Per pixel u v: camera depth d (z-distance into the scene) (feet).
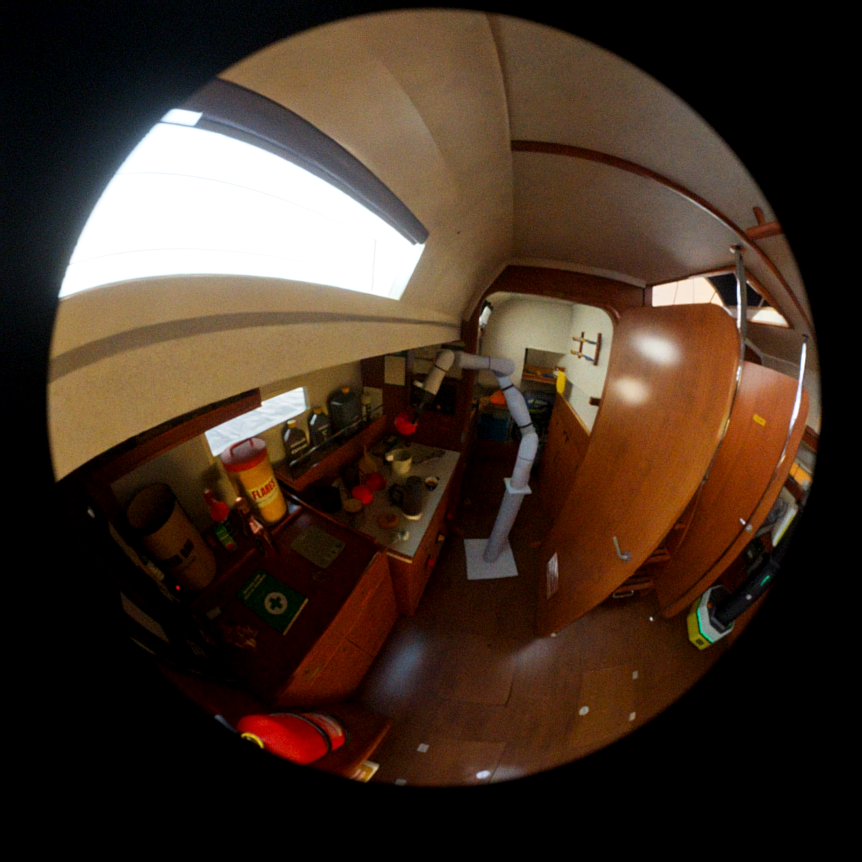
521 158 0.865
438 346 4.258
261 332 0.613
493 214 1.634
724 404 0.695
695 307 0.998
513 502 3.822
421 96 0.305
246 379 0.587
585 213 1.359
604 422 3.188
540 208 1.527
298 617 1.092
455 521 6.043
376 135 0.433
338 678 1.003
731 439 1.664
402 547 2.415
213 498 1.493
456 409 4.388
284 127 0.194
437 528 3.705
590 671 1.197
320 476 3.095
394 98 0.282
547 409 10.437
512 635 2.646
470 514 6.324
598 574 1.885
